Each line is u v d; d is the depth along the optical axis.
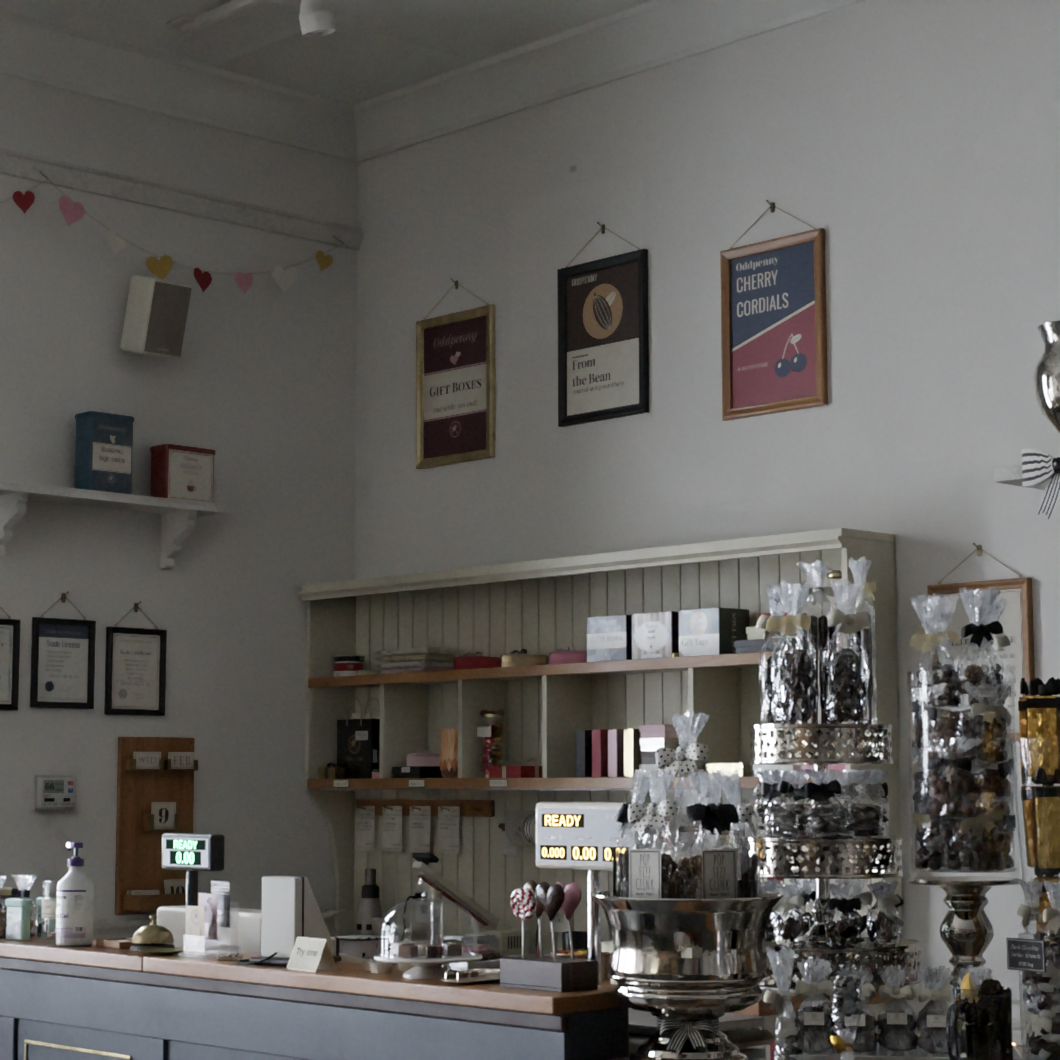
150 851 6.586
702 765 5.860
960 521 5.523
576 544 6.504
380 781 6.741
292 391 7.123
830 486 5.832
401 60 6.830
